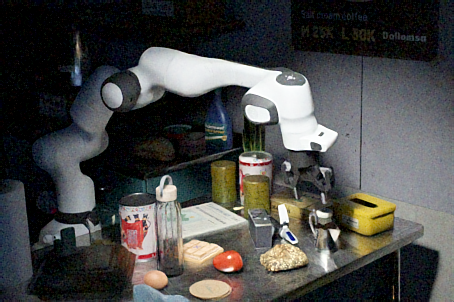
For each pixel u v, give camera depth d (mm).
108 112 2130
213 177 2329
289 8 2473
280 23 2515
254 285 1773
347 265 1877
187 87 1926
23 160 3240
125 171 2529
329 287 2604
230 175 2317
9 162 3198
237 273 1839
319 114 2473
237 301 1698
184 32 2460
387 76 2249
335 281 2577
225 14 2699
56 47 3056
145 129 3031
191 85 1924
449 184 2172
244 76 1955
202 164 2627
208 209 2266
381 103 2285
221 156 2671
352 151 2405
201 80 1928
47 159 2146
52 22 3029
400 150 2270
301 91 1766
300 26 2453
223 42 2737
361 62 2308
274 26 2538
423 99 2175
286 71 1900
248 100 1828
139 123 3111
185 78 1915
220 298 1711
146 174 2457
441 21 2084
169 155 2551
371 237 2036
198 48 2844
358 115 2357
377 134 2319
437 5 2081
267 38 2573
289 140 1828
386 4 2196
